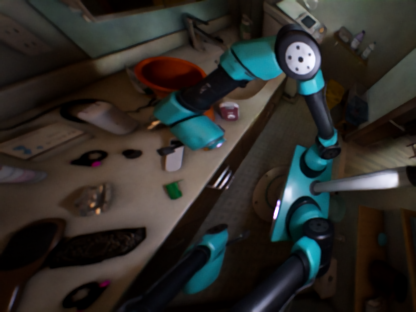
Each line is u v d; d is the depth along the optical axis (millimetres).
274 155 1417
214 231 393
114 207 381
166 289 247
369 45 1558
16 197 316
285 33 242
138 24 495
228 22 888
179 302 753
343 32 1456
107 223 365
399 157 3006
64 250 303
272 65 278
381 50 1666
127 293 383
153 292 236
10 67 329
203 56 719
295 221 517
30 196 325
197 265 311
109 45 454
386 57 1726
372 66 1857
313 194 687
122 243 345
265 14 1081
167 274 266
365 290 675
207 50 746
